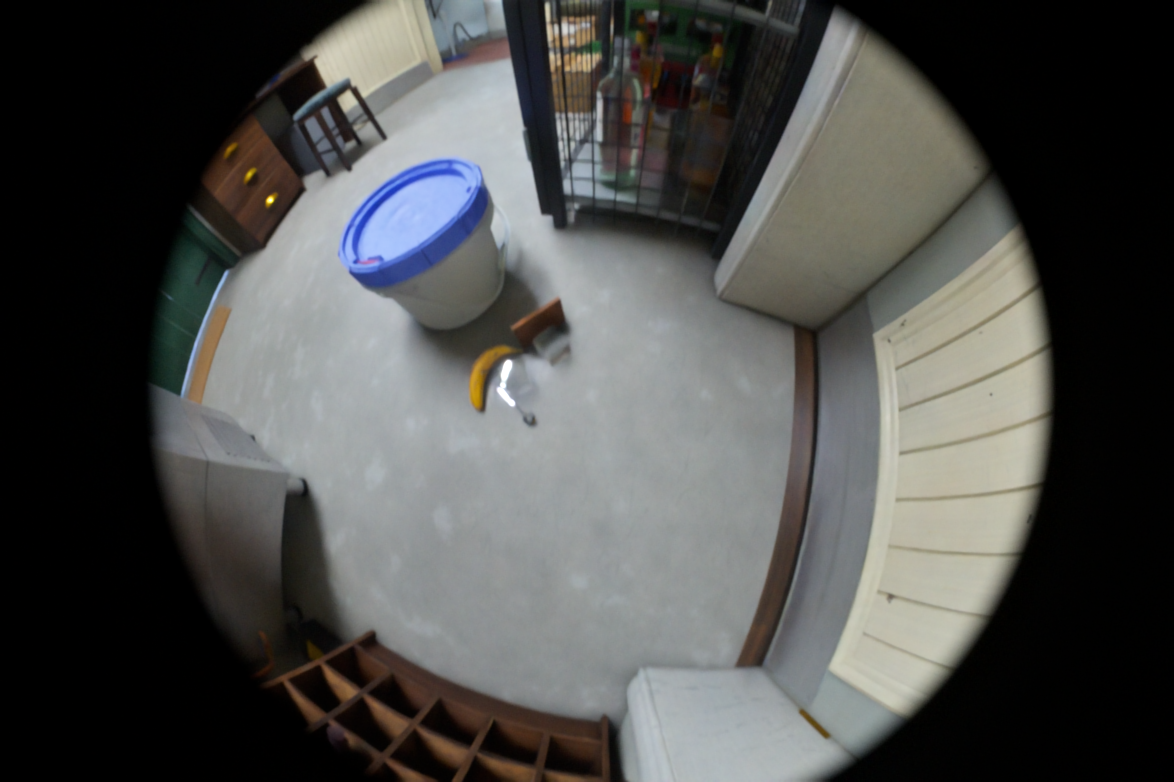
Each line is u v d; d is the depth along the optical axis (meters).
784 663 0.351
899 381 0.332
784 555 0.488
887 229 0.291
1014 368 0.106
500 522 0.513
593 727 0.361
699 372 0.594
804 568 0.444
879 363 0.377
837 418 0.488
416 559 0.484
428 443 0.552
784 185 0.324
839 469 0.446
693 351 0.606
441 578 0.476
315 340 0.623
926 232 0.244
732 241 0.539
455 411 0.571
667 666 0.427
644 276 0.657
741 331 0.621
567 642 0.446
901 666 0.128
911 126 0.124
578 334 0.616
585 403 0.576
